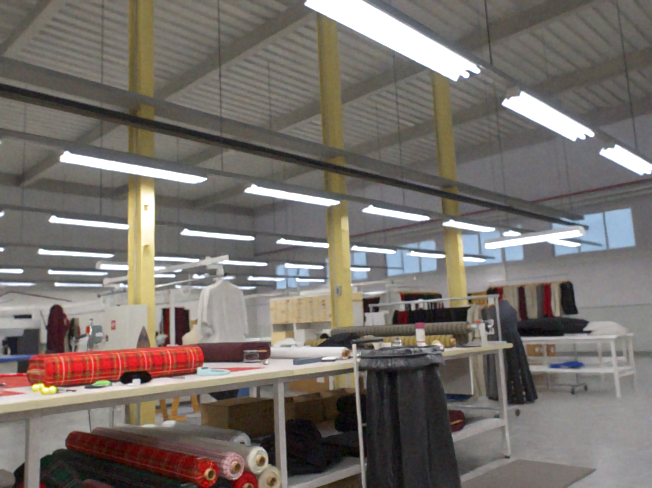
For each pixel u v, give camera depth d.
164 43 10.925
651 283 14.509
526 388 7.335
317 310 10.226
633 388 8.018
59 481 2.505
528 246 16.849
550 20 9.997
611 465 4.194
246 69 12.231
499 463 4.412
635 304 14.731
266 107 14.508
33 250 19.029
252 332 25.058
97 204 20.830
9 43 10.317
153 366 2.754
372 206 8.356
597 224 15.637
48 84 5.859
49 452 5.721
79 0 9.410
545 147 16.707
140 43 6.736
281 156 7.732
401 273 20.146
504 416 4.594
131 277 6.389
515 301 8.823
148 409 6.012
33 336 8.824
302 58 11.812
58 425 7.492
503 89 14.111
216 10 9.911
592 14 10.641
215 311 6.425
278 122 15.032
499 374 4.650
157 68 12.036
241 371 2.974
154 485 2.641
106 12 9.786
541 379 10.083
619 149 6.087
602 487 3.677
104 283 8.978
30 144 16.168
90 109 5.855
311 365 3.170
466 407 6.674
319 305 10.156
